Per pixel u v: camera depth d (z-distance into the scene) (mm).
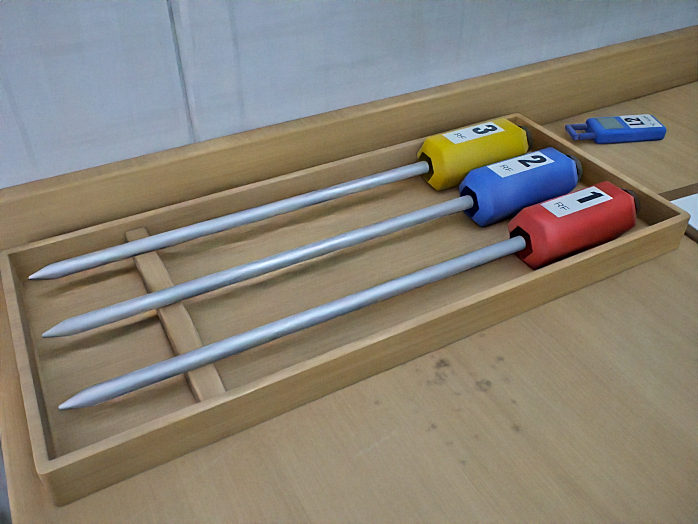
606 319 411
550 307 420
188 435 324
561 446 336
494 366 380
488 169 473
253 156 486
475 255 415
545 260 426
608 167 503
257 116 491
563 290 423
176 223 468
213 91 463
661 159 573
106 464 307
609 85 639
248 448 336
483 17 542
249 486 318
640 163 567
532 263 435
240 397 327
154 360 377
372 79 523
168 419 314
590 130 601
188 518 305
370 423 348
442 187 517
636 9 626
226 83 464
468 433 343
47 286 429
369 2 483
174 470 325
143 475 323
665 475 322
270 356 379
